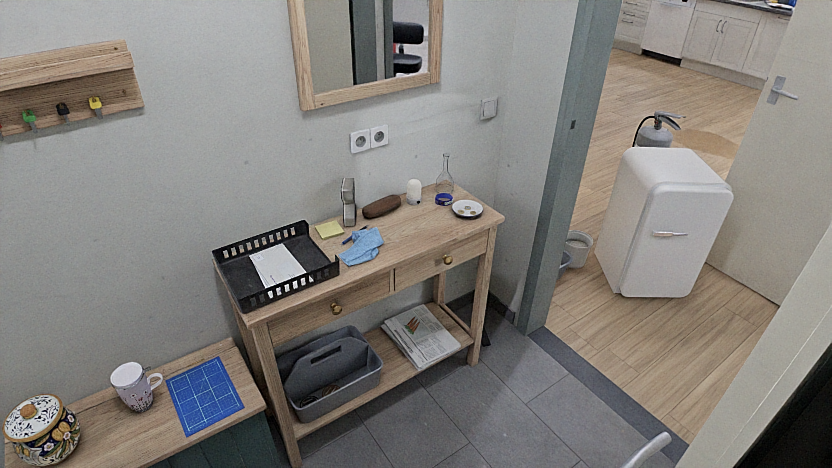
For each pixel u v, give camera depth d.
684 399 1.968
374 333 2.028
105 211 1.202
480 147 1.916
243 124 1.307
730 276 2.621
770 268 2.417
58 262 1.192
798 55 2.024
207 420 1.360
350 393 1.718
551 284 2.149
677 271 2.343
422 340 1.972
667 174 2.157
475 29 1.609
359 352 1.815
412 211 1.674
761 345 0.370
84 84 1.028
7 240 1.096
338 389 1.655
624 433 1.841
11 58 0.927
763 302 2.460
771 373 0.370
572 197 1.881
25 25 0.926
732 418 0.412
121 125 1.128
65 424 1.212
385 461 1.742
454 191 1.791
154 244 1.324
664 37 6.115
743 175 2.398
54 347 1.292
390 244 1.514
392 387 1.819
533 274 2.058
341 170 1.577
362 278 1.389
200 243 1.407
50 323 1.254
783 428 1.324
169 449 1.284
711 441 0.438
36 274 1.173
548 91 1.680
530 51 1.687
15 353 1.234
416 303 2.182
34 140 1.034
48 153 1.063
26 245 1.127
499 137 1.952
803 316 0.336
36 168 1.063
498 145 1.973
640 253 2.279
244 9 1.162
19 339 1.223
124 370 1.329
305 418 1.644
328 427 1.853
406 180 1.770
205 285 1.488
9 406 1.292
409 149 1.704
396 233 1.564
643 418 1.895
